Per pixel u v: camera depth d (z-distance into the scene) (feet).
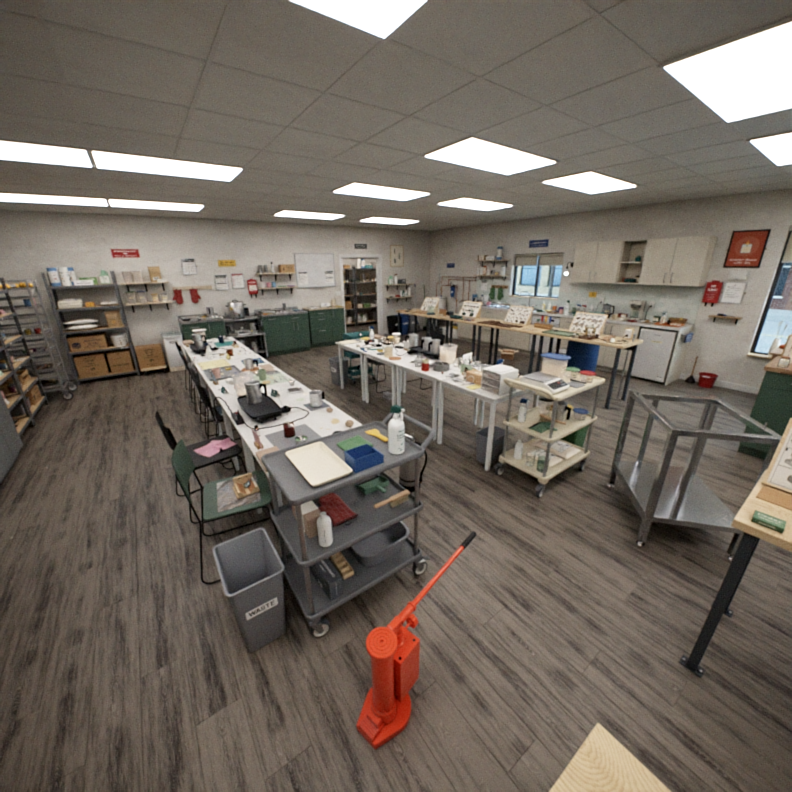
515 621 6.087
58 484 10.153
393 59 5.367
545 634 5.855
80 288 19.282
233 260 23.367
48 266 18.284
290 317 24.667
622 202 17.870
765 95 6.320
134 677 5.268
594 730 2.405
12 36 4.508
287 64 5.448
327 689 5.123
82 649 5.659
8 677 5.230
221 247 22.761
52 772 4.201
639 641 5.696
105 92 6.085
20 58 4.997
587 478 10.162
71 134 7.930
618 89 6.302
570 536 7.993
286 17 4.393
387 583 6.878
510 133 8.487
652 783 2.133
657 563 7.204
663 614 6.132
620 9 4.272
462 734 4.590
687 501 7.831
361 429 6.970
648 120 7.668
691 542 7.726
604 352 19.967
